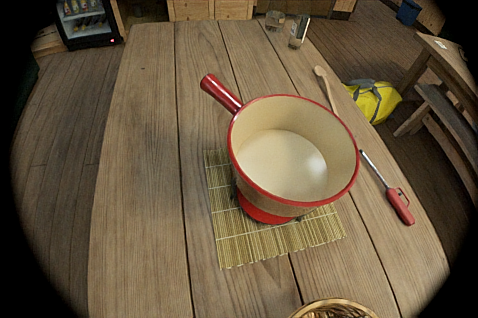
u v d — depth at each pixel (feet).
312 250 1.482
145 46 2.733
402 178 1.916
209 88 1.322
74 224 3.556
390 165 1.990
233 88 2.392
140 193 1.594
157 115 2.056
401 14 11.218
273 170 1.331
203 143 1.920
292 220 1.579
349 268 1.425
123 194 1.573
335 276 1.389
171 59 2.603
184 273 1.319
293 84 2.563
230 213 1.564
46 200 3.713
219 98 1.309
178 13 6.545
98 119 4.992
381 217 1.670
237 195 1.601
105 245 1.350
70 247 3.325
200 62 2.617
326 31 8.984
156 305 1.192
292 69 2.724
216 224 1.508
